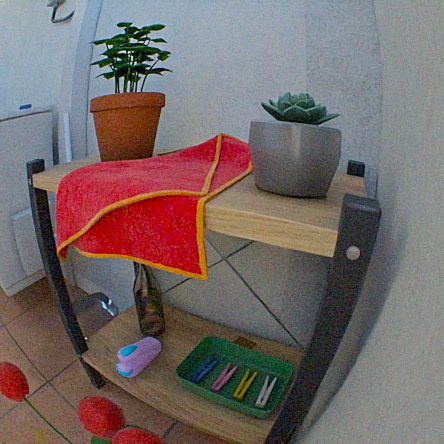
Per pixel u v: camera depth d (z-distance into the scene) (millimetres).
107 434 139
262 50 393
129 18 470
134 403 501
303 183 223
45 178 307
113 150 351
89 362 460
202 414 378
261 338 573
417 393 59
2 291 775
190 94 479
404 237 161
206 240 569
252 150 238
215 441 424
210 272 591
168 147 538
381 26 237
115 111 322
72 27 479
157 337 559
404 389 73
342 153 398
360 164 356
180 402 400
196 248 212
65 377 519
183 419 364
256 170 245
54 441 310
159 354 511
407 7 94
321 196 243
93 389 511
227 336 578
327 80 367
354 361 209
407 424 51
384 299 179
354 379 177
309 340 202
